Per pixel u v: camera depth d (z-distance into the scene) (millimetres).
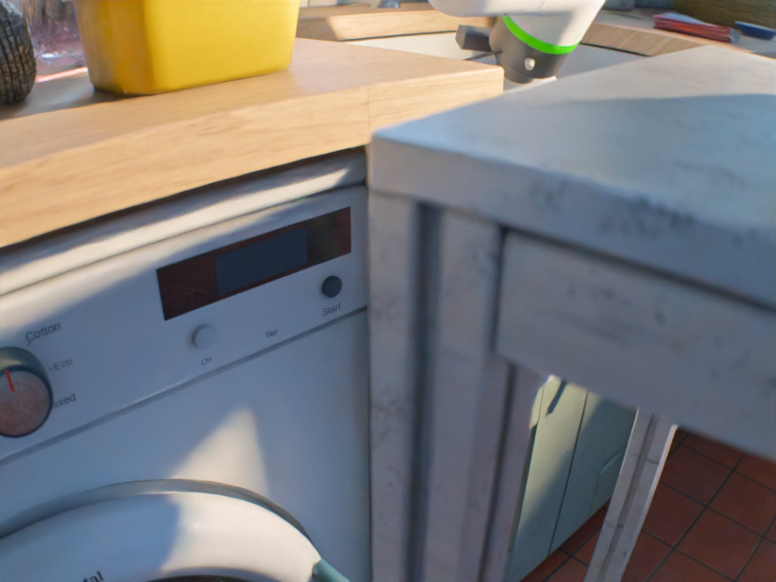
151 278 383
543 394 747
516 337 168
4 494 355
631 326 146
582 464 927
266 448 504
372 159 174
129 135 295
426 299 189
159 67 364
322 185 451
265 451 504
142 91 370
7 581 333
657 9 1736
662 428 608
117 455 410
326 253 472
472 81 440
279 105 346
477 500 204
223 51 387
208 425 456
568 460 881
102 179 292
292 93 362
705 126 195
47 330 345
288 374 493
